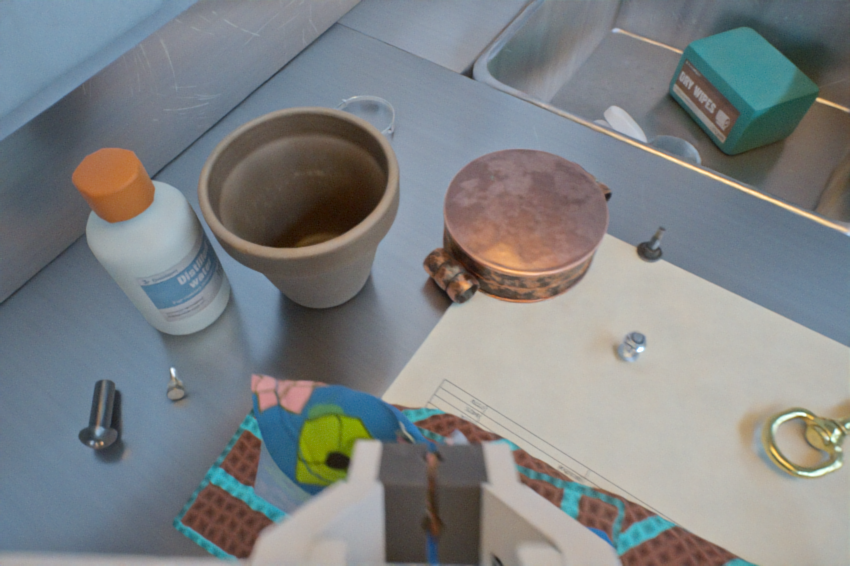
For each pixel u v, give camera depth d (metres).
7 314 0.418
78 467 0.357
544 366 0.374
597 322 0.388
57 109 0.387
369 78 0.529
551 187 0.397
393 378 0.376
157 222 0.328
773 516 0.320
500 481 0.106
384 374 0.378
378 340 0.391
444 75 0.525
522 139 0.479
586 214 0.386
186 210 0.341
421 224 0.440
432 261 0.396
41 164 0.396
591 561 0.084
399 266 0.421
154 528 0.336
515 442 0.350
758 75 0.654
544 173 0.405
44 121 0.383
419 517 0.109
